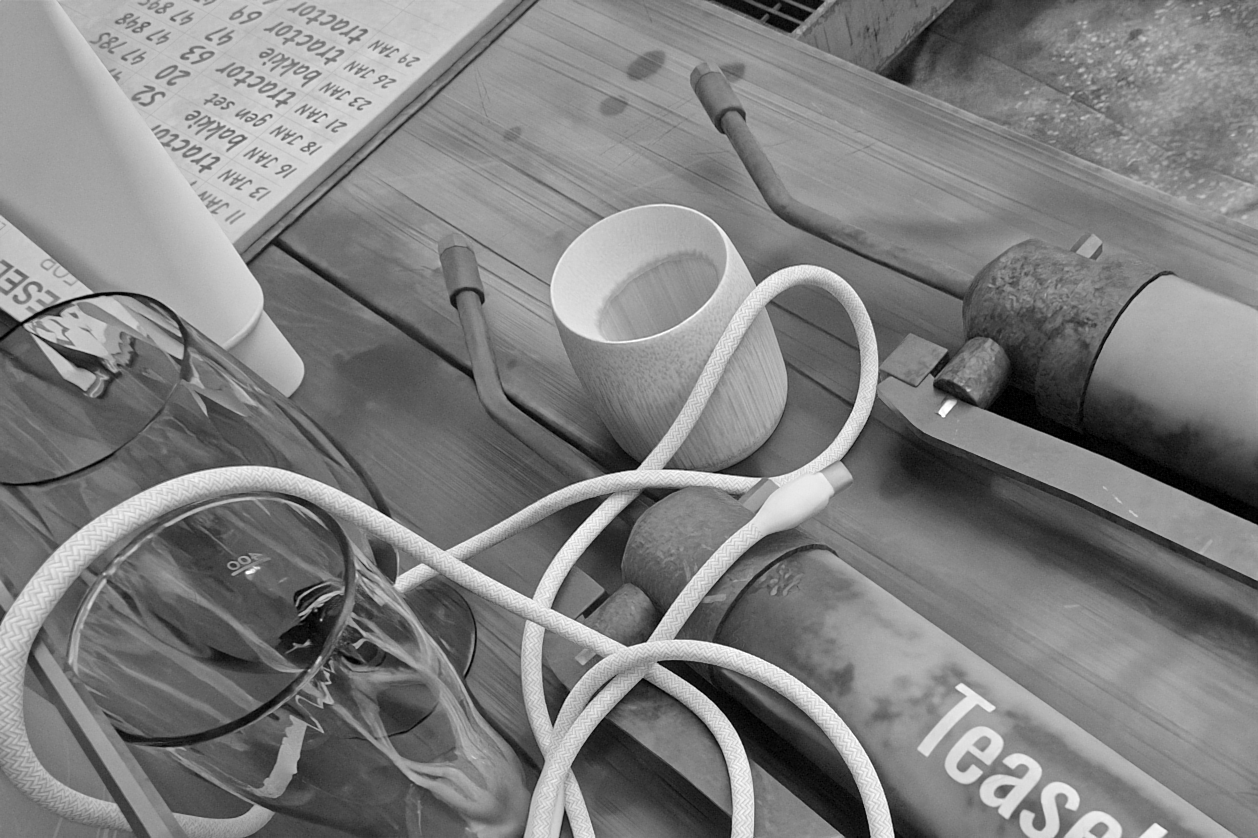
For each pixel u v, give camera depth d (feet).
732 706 1.524
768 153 1.955
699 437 1.607
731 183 1.942
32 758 0.989
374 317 1.967
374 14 2.262
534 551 1.695
